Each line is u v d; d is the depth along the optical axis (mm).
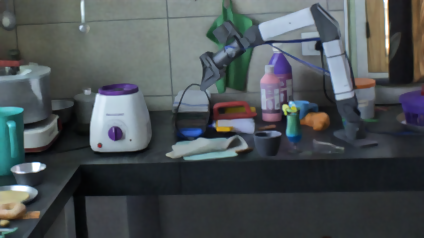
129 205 3836
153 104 4453
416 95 3898
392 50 4125
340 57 3755
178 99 4204
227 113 4171
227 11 4326
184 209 4508
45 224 3272
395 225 4366
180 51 4400
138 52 4431
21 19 4494
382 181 3593
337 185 3621
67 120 4340
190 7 4366
